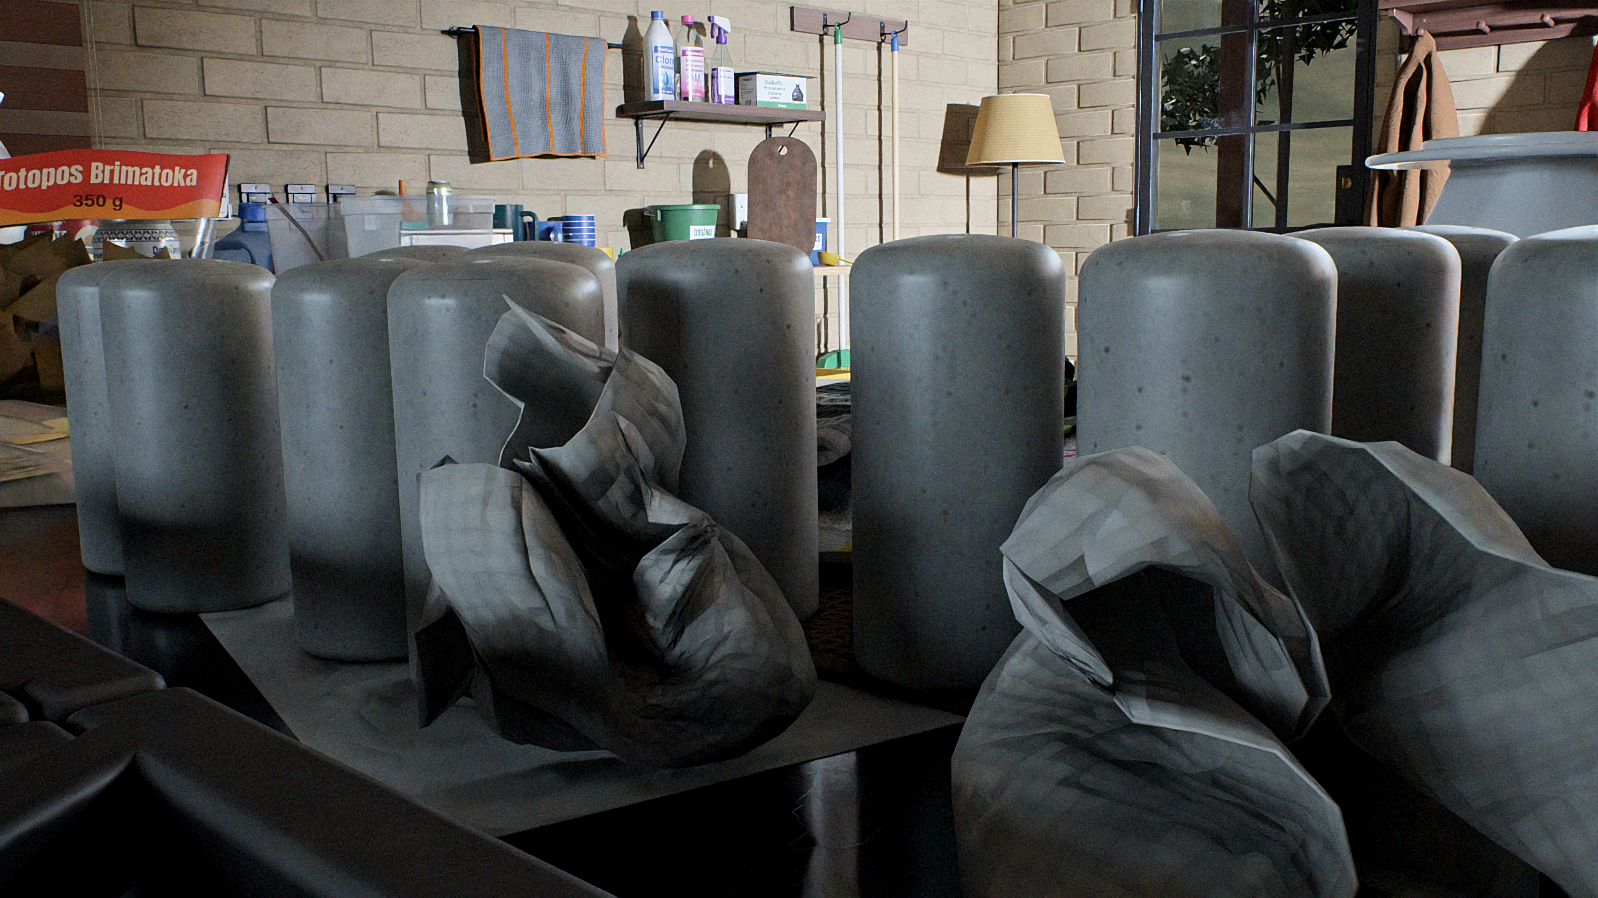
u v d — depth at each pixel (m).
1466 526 0.154
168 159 1.001
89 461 0.423
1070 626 0.154
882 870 0.223
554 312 0.291
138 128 3.270
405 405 0.296
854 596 0.310
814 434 0.348
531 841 0.236
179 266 0.374
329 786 0.135
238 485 0.381
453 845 0.121
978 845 0.166
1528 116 4.293
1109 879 0.149
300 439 0.330
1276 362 0.242
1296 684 0.159
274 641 0.356
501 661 0.238
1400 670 0.176
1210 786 0.167
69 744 0.148
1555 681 0.157
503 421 0.290
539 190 4.087
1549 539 0.220
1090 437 0.260
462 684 0.271
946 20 5.342
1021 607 0.168
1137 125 5.205
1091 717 0.186
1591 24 4.126
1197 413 0.243
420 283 0.289
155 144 3.300
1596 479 0.214
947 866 0.224
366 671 0.330
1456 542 0.180
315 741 0.284
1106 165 5.319
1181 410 0.244
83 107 3.128
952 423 0.284
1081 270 0.263
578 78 4.065
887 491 0.293
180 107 3.331
